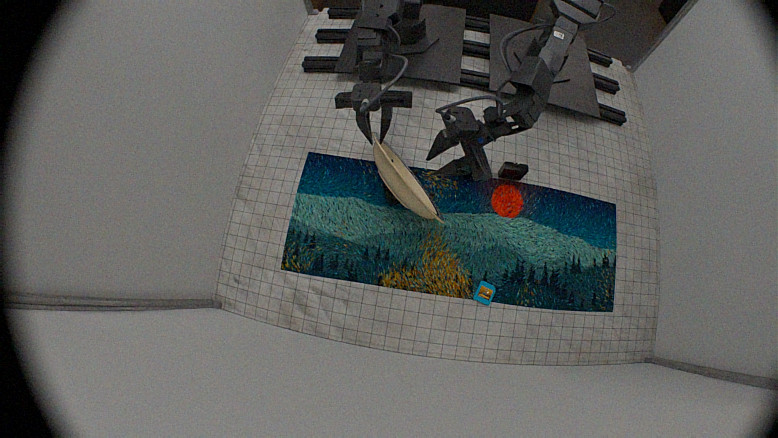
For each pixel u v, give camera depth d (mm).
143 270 435
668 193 702
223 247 718
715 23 419
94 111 270
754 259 364
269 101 821
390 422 289
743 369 324
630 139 802
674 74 642
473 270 708
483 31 880
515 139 790
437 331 677
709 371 411
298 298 691
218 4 472
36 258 194
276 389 311
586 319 678
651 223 737
